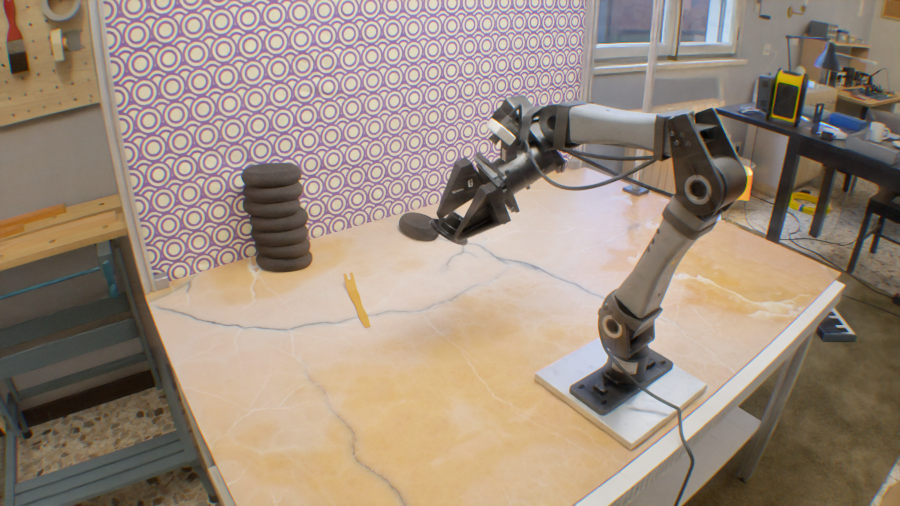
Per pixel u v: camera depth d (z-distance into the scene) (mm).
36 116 1390
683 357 964
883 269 2810
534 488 720
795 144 2461
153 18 955
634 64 2804
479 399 878
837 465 1588
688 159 651
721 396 873
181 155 1100
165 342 988
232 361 948
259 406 852
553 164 885
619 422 807
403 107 1386
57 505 1238
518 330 1044
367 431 813
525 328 1049
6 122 1339
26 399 1684
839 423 1760
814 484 1531
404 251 1319
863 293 2553
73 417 1786
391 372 935
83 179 1571
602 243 1362
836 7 4100
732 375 915
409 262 1272
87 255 1666
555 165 889
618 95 2838
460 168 902
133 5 921
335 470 744
